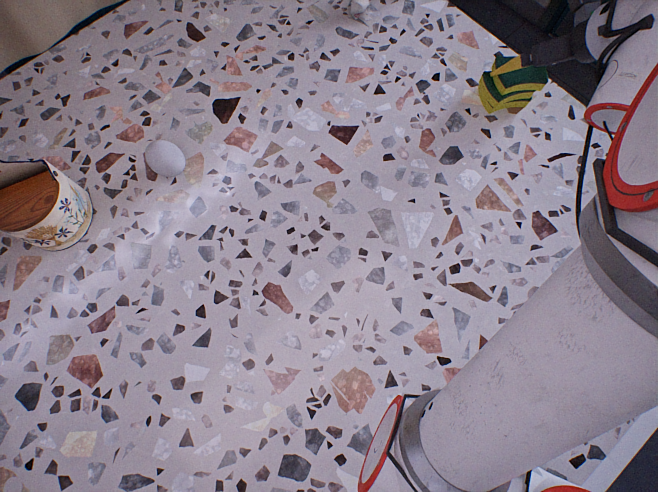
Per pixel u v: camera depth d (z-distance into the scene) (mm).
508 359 259
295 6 874
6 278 693
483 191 730
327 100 796
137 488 589
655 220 159
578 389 219
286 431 611
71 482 593
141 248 706
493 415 276
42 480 594
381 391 626
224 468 596
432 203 724
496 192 729
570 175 737
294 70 820
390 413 466
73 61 838
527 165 745
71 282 689
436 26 851
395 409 448
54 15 819
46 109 801
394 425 406
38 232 635
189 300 676
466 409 301
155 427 615
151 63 832
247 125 781
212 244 706
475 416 292
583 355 210
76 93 812
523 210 717
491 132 768
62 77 826
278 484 589
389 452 385
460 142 762
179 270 692
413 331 654
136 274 691
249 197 733
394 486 391
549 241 698
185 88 811
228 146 767
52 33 837
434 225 711
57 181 636
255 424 614
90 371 642
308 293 676
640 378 196
